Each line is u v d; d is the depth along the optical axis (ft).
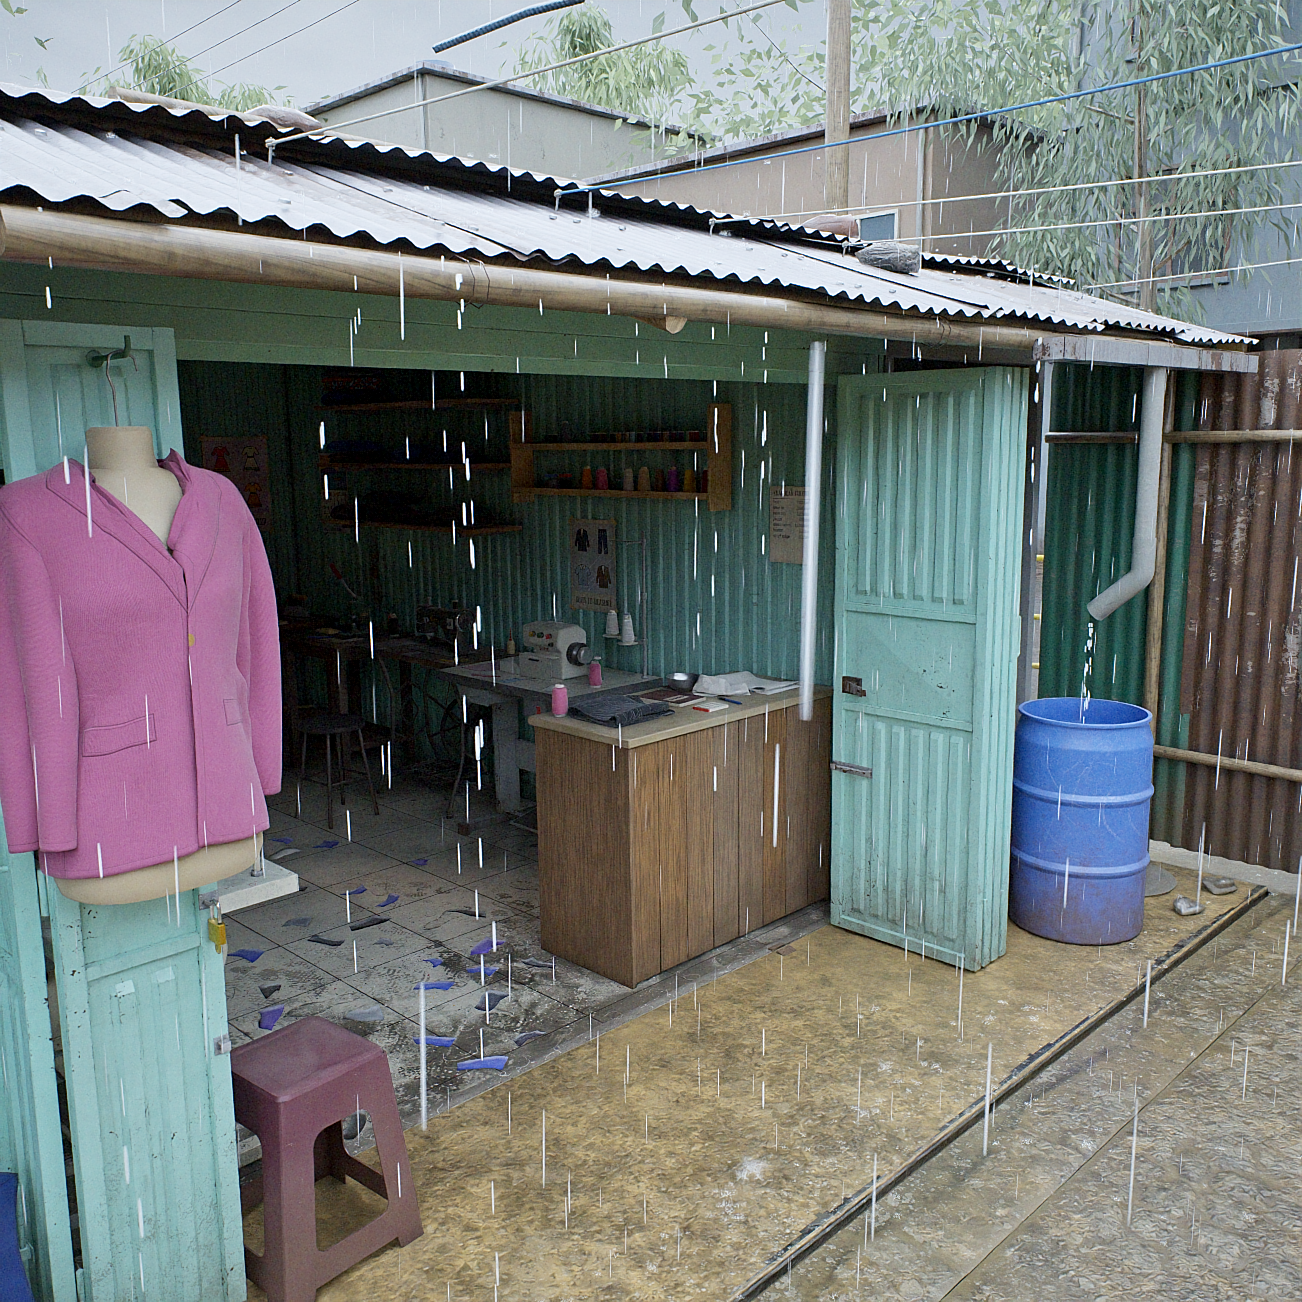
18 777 6.357
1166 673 16.572
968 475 12.523
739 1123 10.444
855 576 13.719
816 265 11.186
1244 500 15.621
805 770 14.774
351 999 12.866
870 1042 11.805
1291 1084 11.089
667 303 7.961
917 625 13.214
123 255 5.383
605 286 7.577
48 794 6.305
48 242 5.133
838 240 13.198
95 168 6.135
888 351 14.202
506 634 19.788
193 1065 7.755
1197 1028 12.107
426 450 19.203
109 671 6.371
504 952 13.984
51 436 6.726
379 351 9.545
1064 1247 8.908
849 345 13.650
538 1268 8.666
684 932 13.493
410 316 9.536
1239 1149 10.073
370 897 15.735
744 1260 8.720
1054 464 17.317
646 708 13.221
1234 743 16.058
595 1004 12.667
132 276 8.002
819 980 13.157
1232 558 15.779
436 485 20.620
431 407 20.285
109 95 9.287
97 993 7.261
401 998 12.870
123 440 6.476
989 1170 9.817
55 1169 7.306
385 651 19.671
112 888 6.513
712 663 16.575
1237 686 15.944
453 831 18.346
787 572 15.476
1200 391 15.792
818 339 13.239
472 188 10.257
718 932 13.925
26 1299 6.913
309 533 23.760
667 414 16.555
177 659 6.508
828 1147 10.079
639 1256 8.776
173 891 6.692
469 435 19.790
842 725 14.058
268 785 7.428
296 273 6.039
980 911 13.150
